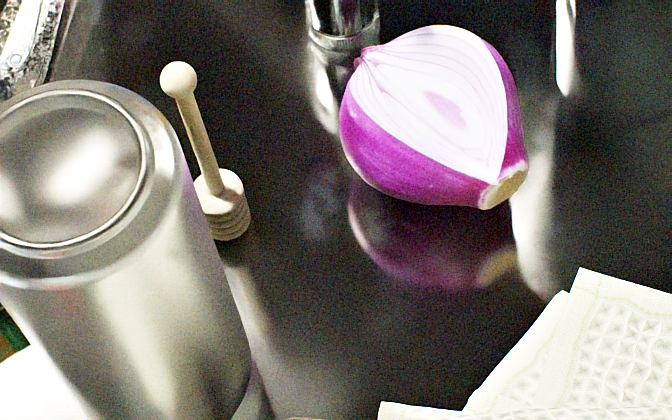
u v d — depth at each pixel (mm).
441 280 508
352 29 550
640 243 509
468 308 502
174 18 578
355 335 500
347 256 516
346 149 495
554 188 524
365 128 477
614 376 470
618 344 475
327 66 560
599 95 543
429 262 512
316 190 532
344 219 524
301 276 514
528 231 515
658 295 480
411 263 513
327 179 534
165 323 381
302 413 487
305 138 544
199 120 457
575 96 543
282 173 537
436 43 500
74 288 341
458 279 508
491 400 464
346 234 521
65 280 339
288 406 489
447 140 489
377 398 488
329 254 517
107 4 585
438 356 494
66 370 401
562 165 528
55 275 339
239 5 579
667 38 553
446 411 471
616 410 440
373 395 488
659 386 468
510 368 481
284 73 560
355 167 498
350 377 492
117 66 569
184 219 359
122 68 568
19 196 355
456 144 488
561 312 488
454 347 495
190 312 390
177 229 355
